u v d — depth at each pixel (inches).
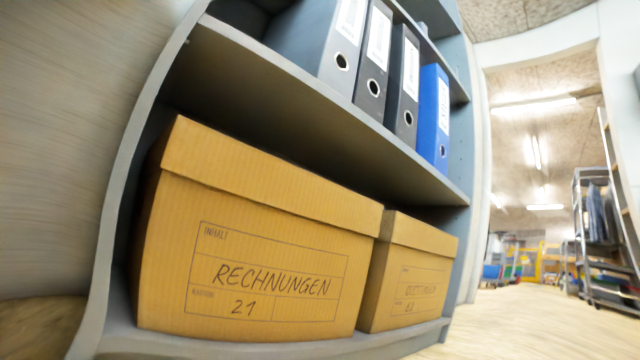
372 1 20.00
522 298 76.52
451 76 30.02
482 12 69.11
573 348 26.78
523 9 62.24
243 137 24.75
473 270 66.97
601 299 91.06
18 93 13.21
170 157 10.34
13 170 12.91
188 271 10.67
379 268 19.72
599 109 62.39
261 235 13.11
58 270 13.92
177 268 10.36
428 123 26.06
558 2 58.76
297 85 14.78
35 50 13.76
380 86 19.26
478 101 78.01
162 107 19.86
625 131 46.59
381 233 20.45
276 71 13.80
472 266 67.03
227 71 14.48
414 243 21.79
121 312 9.27
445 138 26.31
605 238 81.34
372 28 19.41
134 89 18.69
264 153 13.29
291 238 14.25
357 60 17.83
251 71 14.16
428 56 28.05
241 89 16.28
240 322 11.98
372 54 19.00
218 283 11.51
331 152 23.80
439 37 40.13
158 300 9.53
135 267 10.55
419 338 23.12
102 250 7.48
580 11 59.42
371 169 25.82
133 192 18.13
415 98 22.61
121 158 8.31
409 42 23.19
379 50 19.65
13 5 13.52
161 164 10.09
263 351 11.57
